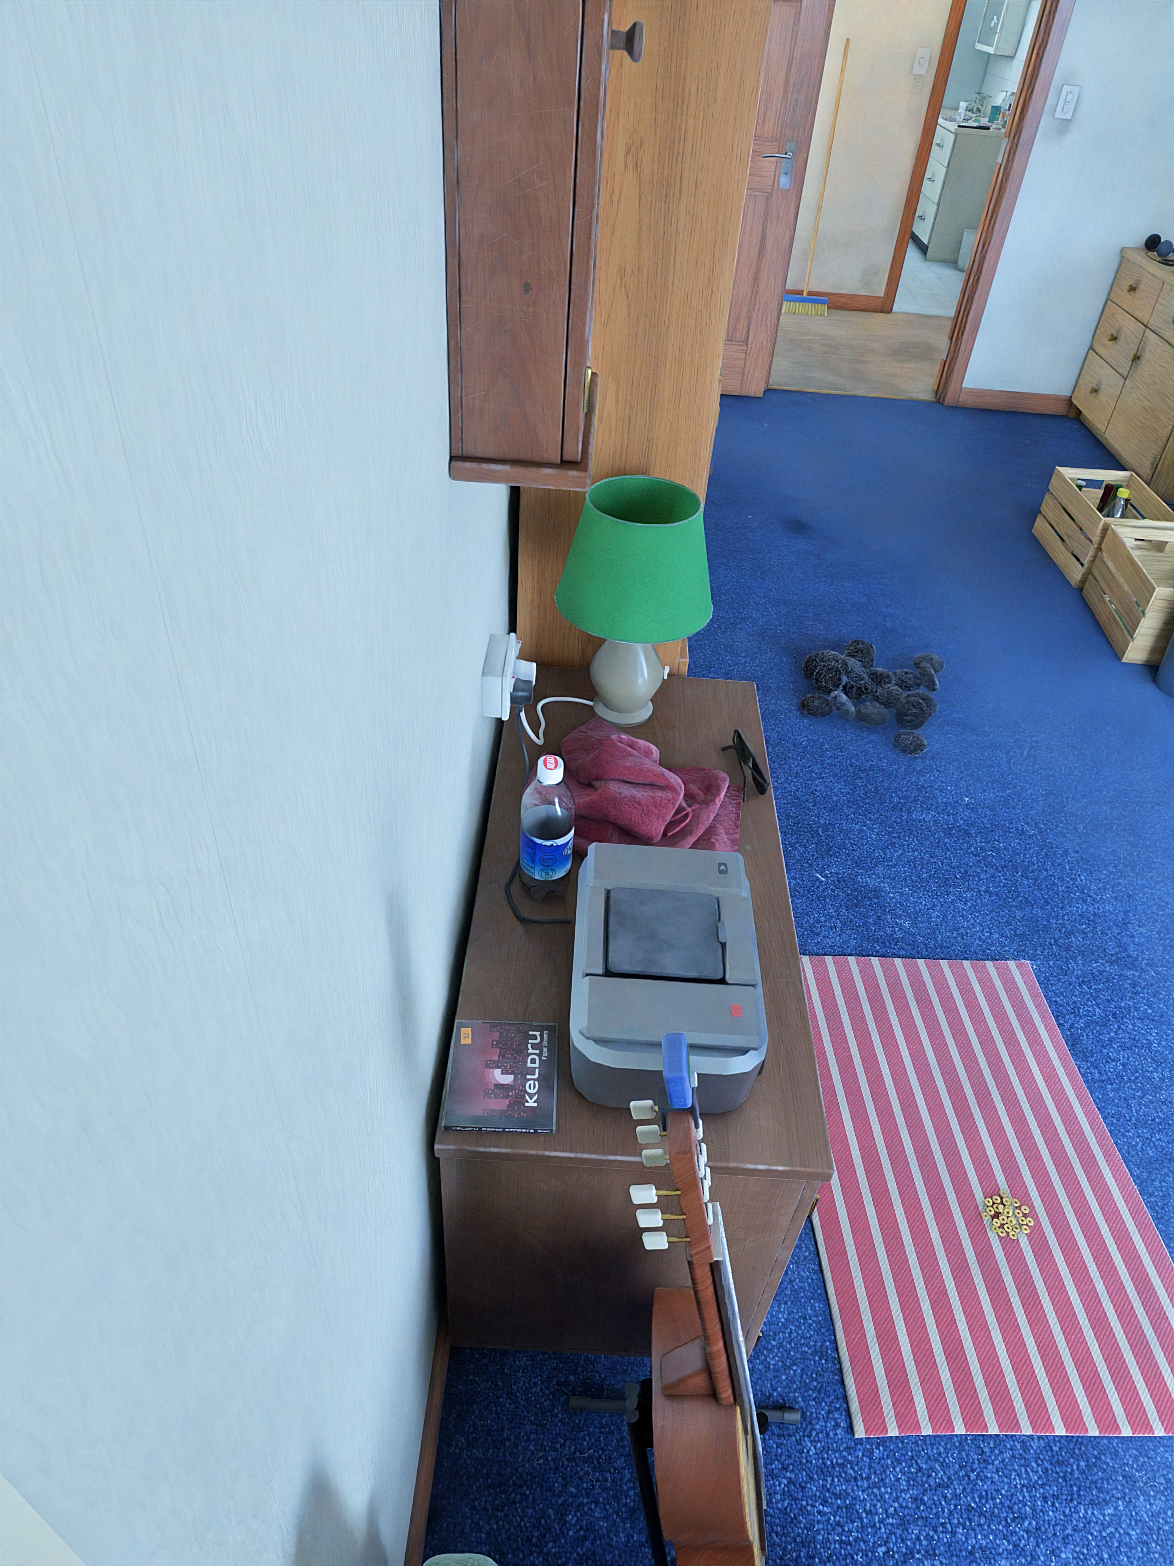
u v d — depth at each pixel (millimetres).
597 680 1661
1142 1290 1651
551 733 1679
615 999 1104
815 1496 1405
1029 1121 1880
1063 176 4331
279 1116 524
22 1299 275
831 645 3148
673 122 1316
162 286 317
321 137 474
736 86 1289
